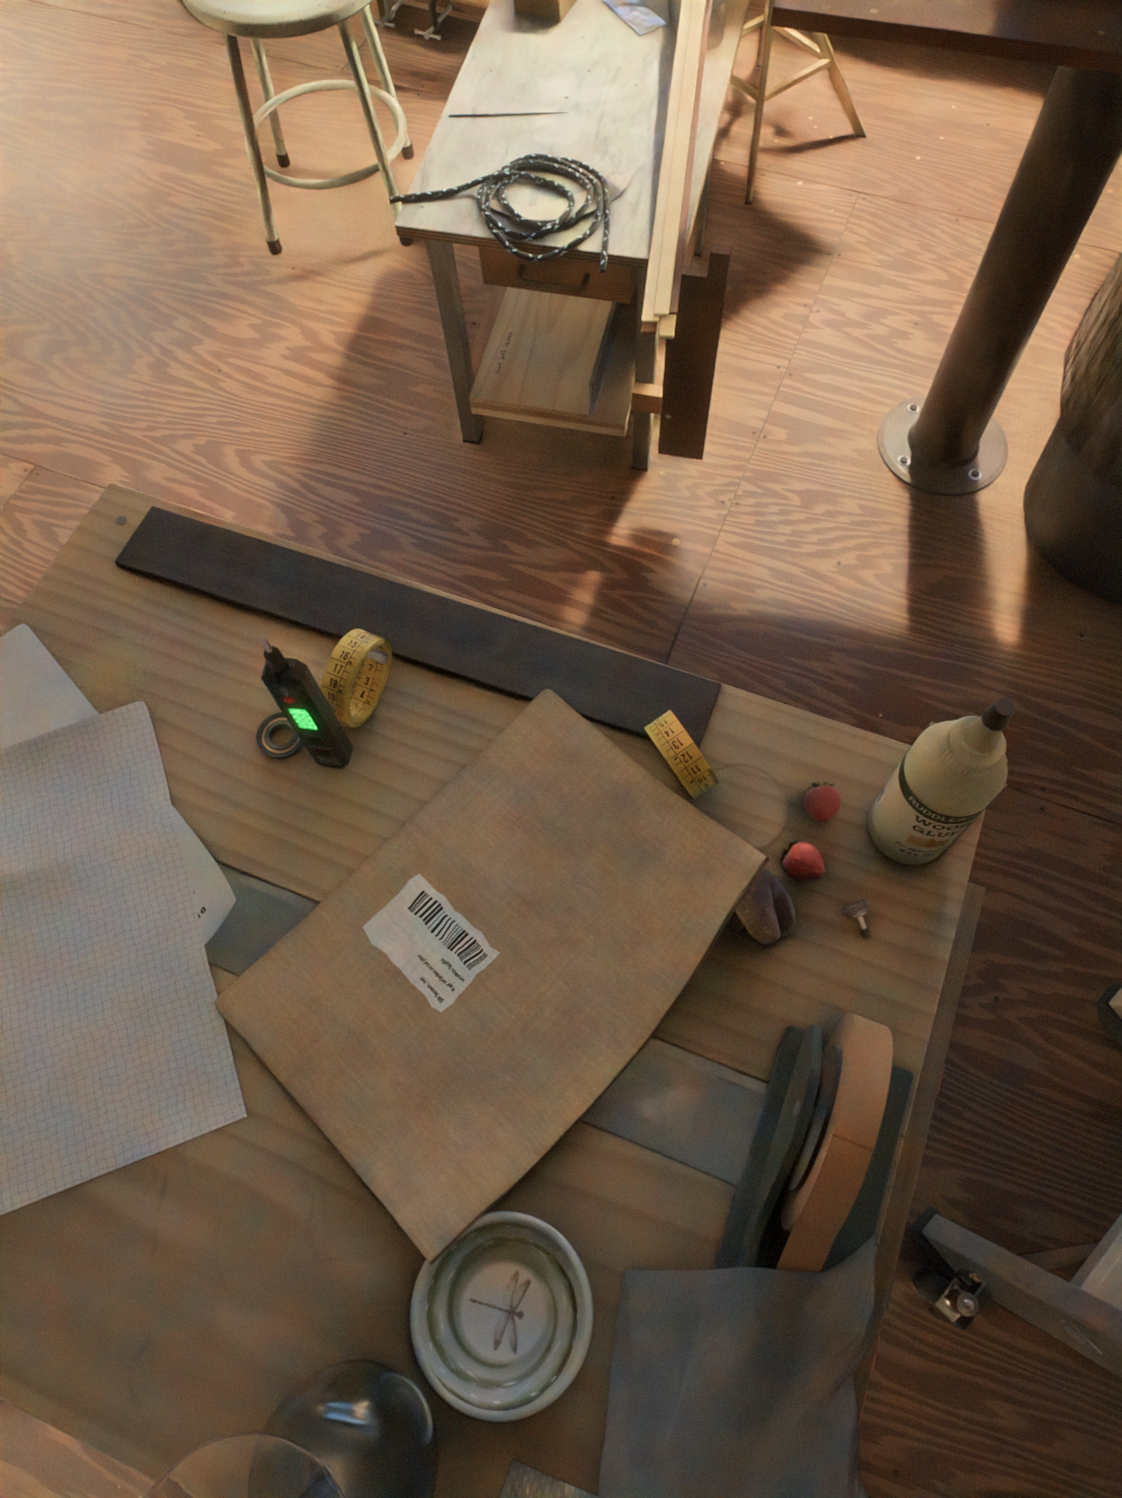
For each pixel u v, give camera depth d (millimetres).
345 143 2184
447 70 2281
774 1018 602
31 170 2177
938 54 2253
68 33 2382
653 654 1627
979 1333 1217
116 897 645
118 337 1959
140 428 1860
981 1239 1122
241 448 1833
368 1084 589
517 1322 532
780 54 2269
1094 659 1599
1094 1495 1147
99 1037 607
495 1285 540
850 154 2121
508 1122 573
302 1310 545
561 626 1654
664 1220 558
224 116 2235
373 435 1837
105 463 1827
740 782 667
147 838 658
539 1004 606
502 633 713
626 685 693
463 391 1704
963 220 2027
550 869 641
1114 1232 1007
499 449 1814
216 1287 551
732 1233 542
